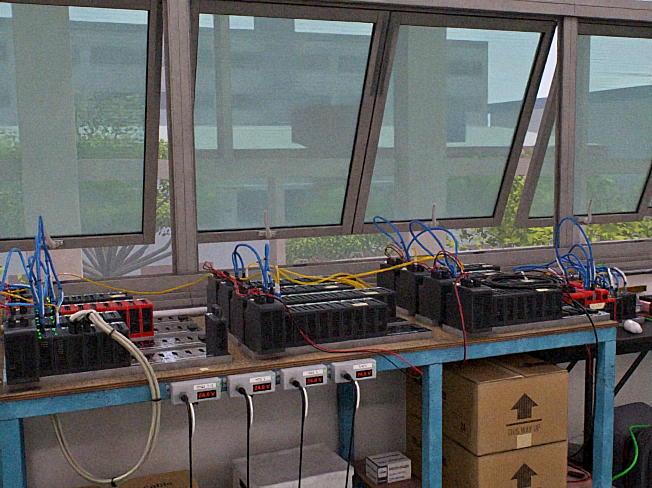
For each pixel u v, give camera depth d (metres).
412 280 2.277
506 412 2.082
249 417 1.681
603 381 2.192
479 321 1.998
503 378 2.076
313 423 2.557
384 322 1.969
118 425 2.312
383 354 1.905
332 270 2.562
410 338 2.001
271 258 4.035
